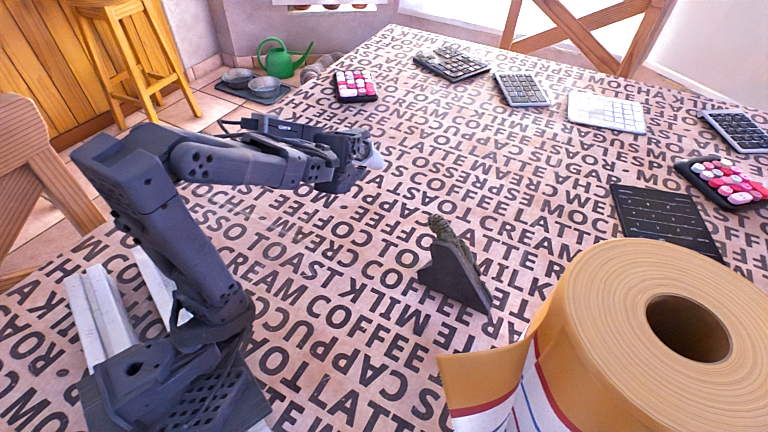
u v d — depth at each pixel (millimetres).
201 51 2422
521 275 528
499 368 229
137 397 301
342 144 418
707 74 1687
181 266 263
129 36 1905
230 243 554
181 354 329
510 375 235
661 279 240
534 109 826
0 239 569
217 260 278
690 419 185
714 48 1637
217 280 287
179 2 2183
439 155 707
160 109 2211
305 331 464
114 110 1968
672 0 1756
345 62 952
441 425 397
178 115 2173
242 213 595
